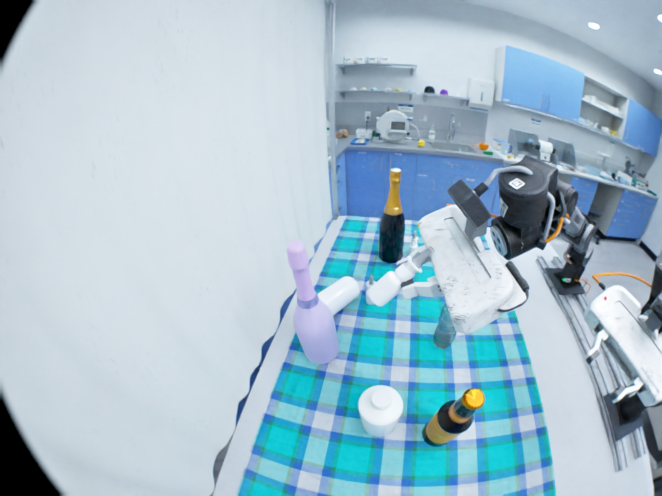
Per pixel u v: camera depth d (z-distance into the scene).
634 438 0.183
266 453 0.299
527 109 2.354
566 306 0.597
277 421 0.366
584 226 0.407
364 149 2.213
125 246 0.170
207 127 0.291
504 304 0.211
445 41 2.080
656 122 1.662
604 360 0.423
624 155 2.336
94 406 0.073
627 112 1.783
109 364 0.116
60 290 0.072
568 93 1.899
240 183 0.420
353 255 0.862
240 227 0.420
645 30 0.627
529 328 0.576
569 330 0.546
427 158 2.231
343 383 0.463
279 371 0.471
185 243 0.278
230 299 0.403
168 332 0.235
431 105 2.497
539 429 0.325
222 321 0.365
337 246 0.906
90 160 0.109
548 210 0.258
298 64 0.560
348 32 2.106
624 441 0.188
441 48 2.131
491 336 0.567
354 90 2.298
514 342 0.542
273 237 0.568
